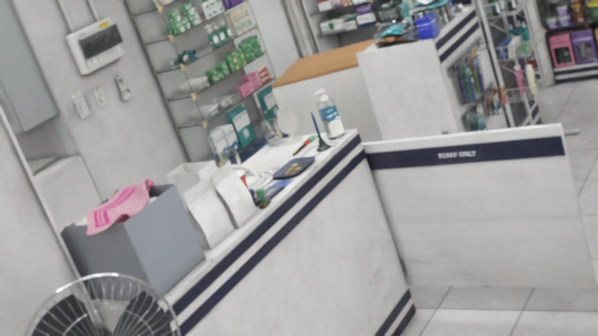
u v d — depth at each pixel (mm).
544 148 2867
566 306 3211
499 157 2989
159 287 2373
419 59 4012
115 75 4952
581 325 3059
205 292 2480
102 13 4905
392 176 3318
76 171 4653
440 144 3114
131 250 2316
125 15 5059
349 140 3239
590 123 4891
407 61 4054
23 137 4928
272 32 6824
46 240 2392
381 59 4129
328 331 3008
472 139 3023
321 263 3007
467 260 3298
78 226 2399
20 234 2319
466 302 3504
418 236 3386
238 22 5480
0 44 4333
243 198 2729
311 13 6663
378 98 4247
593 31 5529
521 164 2954
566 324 3100
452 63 4093
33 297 2336
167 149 5267
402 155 3237
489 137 2978
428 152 3159
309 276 2938
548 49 5693
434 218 3295
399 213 3386
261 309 2699
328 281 3035
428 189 3245
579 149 4590
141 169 5065
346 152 3203
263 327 2699
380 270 3353
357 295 3192
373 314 3279
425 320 3484
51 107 4581
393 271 3441
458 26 4209
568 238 2982
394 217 3412
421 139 3153
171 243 2432
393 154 3259
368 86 4246
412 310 3540
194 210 2586
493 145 2981
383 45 4162
